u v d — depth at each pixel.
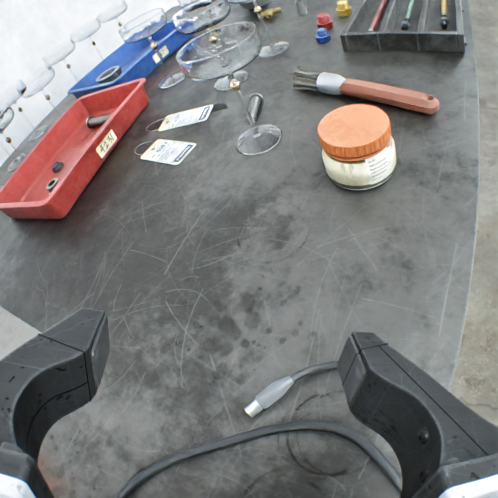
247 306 0.376
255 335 0.353
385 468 0.230
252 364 0.335
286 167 0.482
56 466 0.327
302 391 0.304
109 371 0.383
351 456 0.255
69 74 1.149
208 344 0.364
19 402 0.079
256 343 0.347
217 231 0.455
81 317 0.115
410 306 0.314
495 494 0.061
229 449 0.292
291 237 0.410
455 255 0.325
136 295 0.438
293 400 0.301
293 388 0.308
